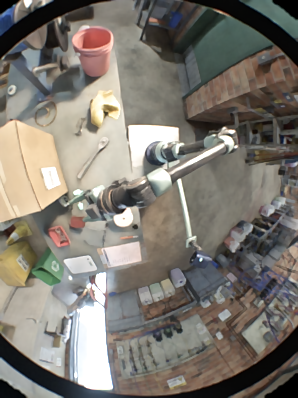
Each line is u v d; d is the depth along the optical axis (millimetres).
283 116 707
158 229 1880
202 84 913
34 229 1282
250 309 1407
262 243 2266
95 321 2513
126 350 1183
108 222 678
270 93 452
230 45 457
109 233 702
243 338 918
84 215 621
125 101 1163
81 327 1787
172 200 1781
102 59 301
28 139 266
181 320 1711
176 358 962
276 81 304
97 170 571
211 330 1338
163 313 1851
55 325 1246
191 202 1909
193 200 1909
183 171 209
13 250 1011
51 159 419
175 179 210
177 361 902
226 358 694
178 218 1932
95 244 698
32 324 557
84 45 252
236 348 797
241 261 2450
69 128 463
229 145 227
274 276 1801
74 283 1775
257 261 2028
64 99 404
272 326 775
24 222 1190
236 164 1994
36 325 566
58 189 448
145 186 190
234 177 2081
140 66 1031
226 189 2101
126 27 710
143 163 766
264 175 2534
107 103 435
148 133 711
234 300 1769
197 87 996
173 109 1346
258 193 2661
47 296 966
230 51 505
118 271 1952
